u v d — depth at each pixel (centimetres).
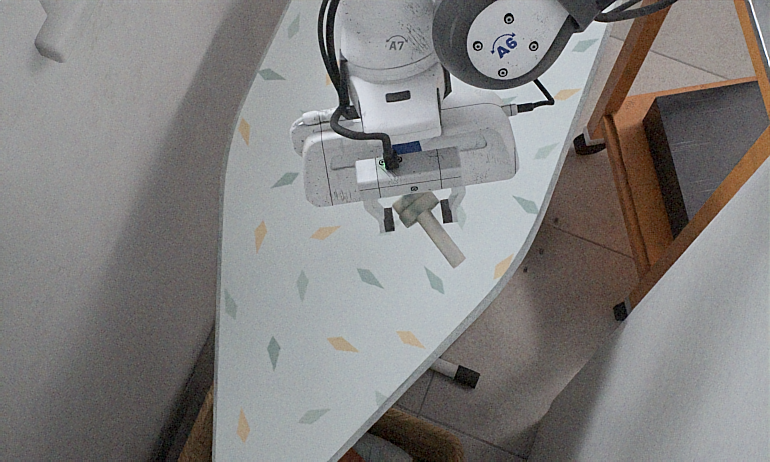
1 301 112.2
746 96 194.6
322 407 121.0
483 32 78.2
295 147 98.3
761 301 75.9
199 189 166.0
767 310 73.5
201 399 209.4
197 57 143.6
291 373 122.2
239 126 131.7
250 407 121.0
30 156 106.7
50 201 115.0
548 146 131.0
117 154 128.6
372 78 90.3
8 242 108.8
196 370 204.2
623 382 124.3
